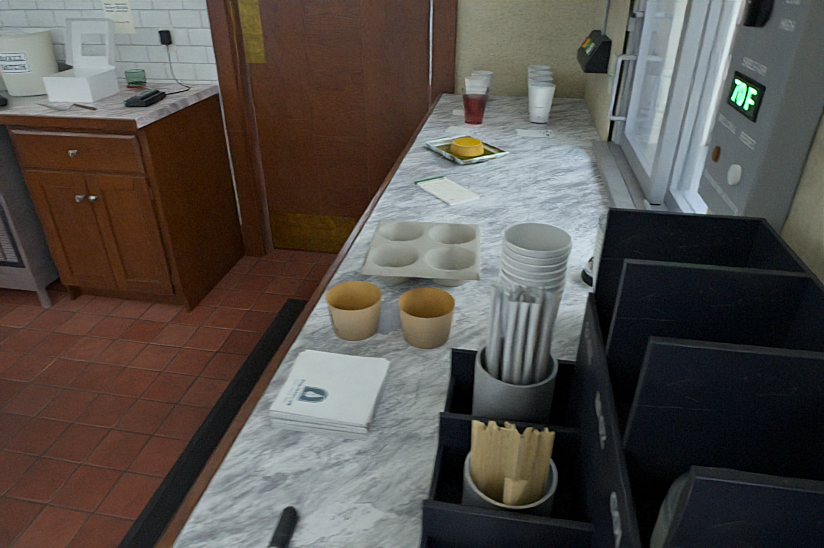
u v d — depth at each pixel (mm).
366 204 2864
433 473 574
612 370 523
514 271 712
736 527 286
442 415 591
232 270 2919
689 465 417
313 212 2941
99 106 2253
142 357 2287
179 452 1847
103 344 2363
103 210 2325
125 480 1746
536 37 2294
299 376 750
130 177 2224
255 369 2210
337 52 2519
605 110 1793
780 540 286
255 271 2910
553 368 612
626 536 368
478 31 2323
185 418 1983
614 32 1741
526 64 2352
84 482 1738
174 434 1916
